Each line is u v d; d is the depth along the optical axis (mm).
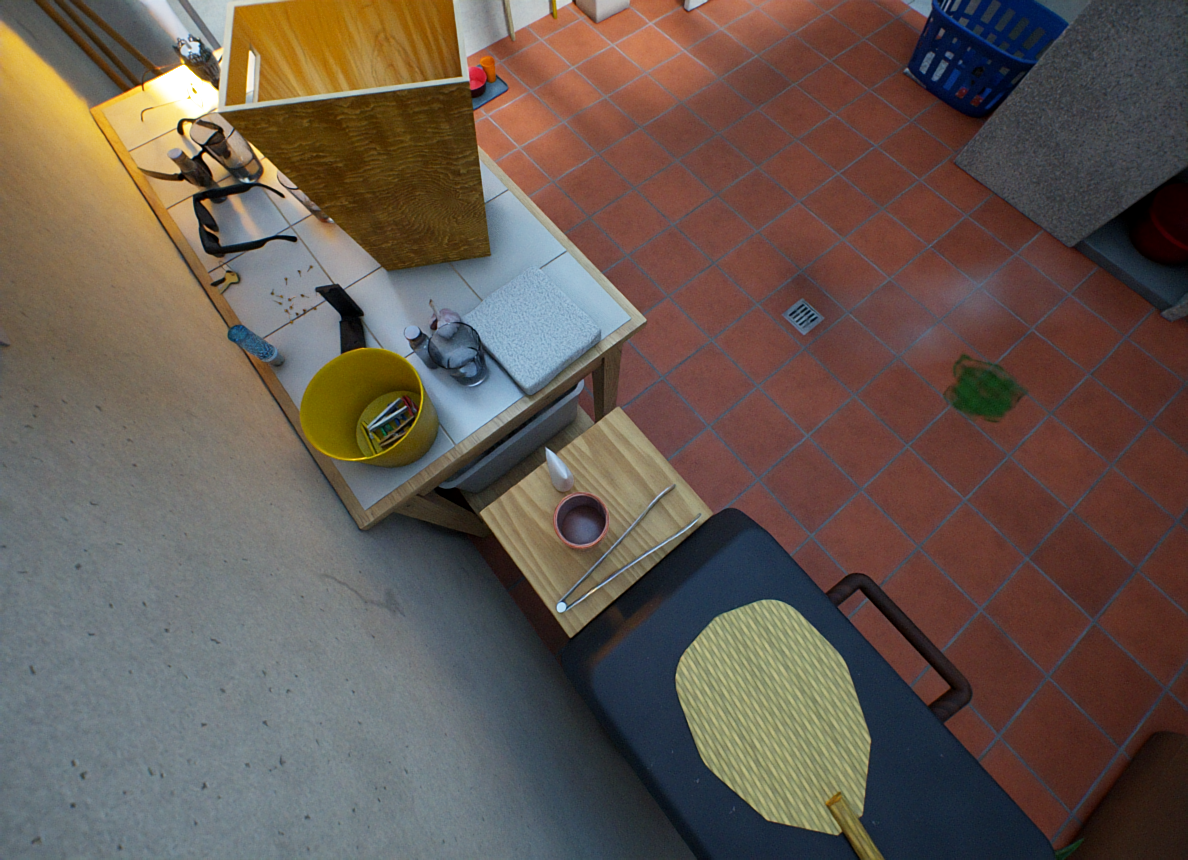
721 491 1496
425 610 730
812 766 493
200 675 309
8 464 292
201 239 810
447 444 749
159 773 248
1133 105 1443
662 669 529
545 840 564
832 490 1498
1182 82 1343
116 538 324
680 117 2000
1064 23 1808
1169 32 1308
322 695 397
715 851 477
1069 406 1591
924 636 568
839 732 503
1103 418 1578
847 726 505
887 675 528
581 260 862
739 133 1973
